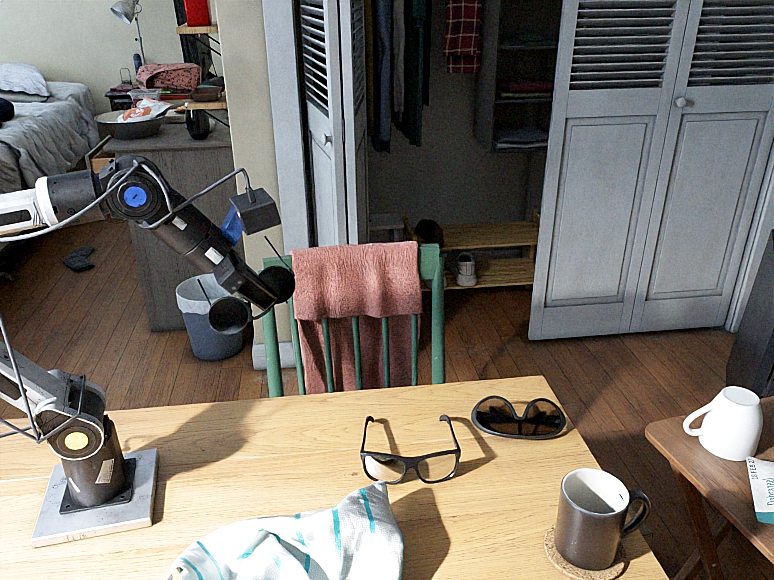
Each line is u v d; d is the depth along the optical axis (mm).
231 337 2565
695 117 2341
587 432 2164
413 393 1117
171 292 2724
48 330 2813
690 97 2295
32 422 764
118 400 2347
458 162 3074
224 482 925
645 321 2710
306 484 920
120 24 4281
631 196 2444
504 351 2628
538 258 2509
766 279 1918
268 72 2049
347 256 1330
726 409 1056
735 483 1024
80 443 801
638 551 810
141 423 1048
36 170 3351
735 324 2722
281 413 1069
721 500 992
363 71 2077
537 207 3045
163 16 4293
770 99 2337
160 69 2947
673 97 2286
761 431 1064
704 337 2715
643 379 2441
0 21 4183
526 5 2655
